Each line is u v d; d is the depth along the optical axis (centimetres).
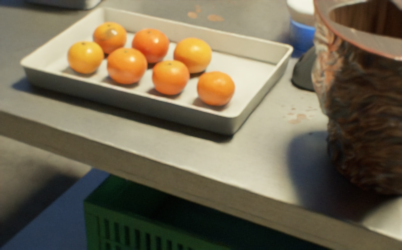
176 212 183.3
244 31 135.0
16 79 119.1
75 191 192.4
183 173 99.7
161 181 102.4
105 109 111.8
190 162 100.6
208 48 119.2
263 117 110.5
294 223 94.7
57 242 176.0
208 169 99.4
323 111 97.5
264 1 146.5
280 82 119.4
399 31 95.8
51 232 178.9
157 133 106.5
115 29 123.8
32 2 144.1
